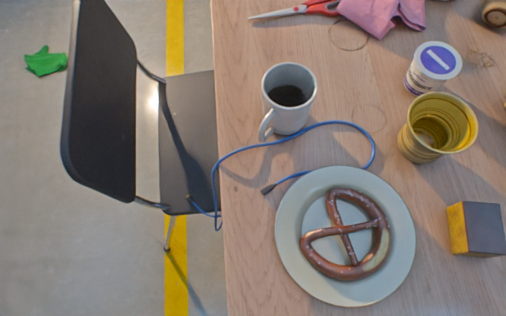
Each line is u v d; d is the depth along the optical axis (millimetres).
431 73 506
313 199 502
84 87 562
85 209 1279
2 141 1399
